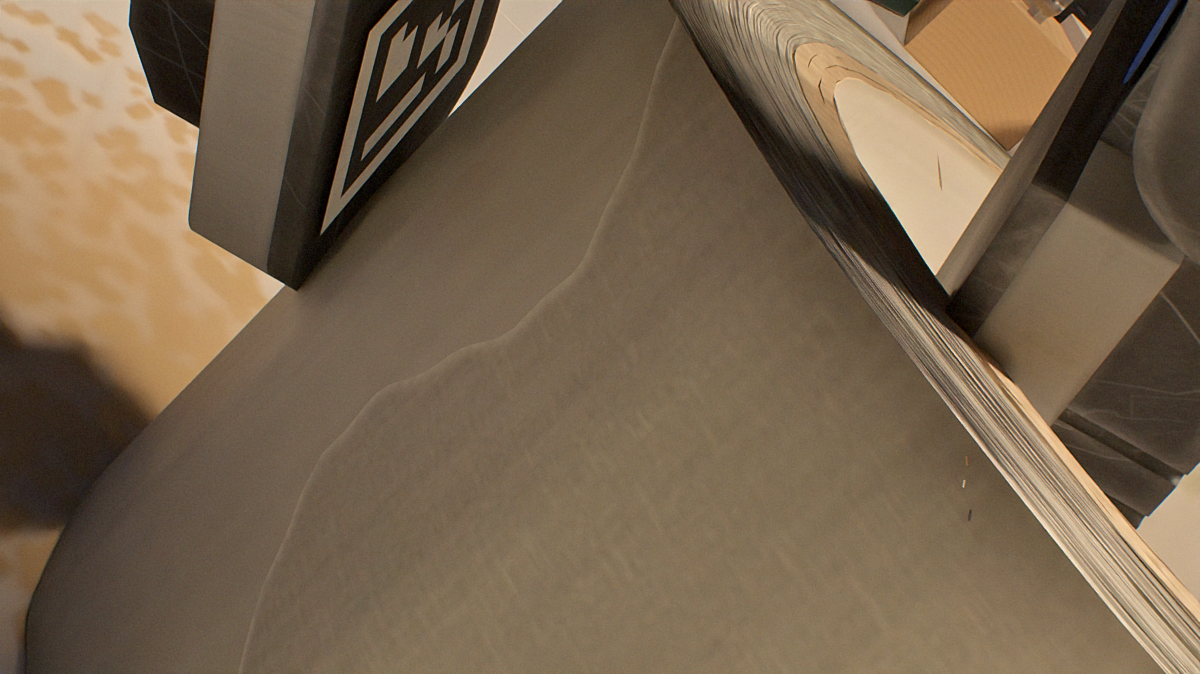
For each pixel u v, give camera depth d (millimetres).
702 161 88
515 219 97
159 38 110
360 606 91
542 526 86
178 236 165
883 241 92
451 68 119
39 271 142
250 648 95
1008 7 695
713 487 82
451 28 114
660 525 83
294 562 96
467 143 106
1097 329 87
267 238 111
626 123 94
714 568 81
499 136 102
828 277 81
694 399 83
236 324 161
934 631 75
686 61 93
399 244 104
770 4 123
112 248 154
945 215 147
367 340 101
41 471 124
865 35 151
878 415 78
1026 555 74
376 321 101
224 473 105
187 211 169
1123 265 84
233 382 111
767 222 84
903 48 702
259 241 112
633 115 94
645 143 92
